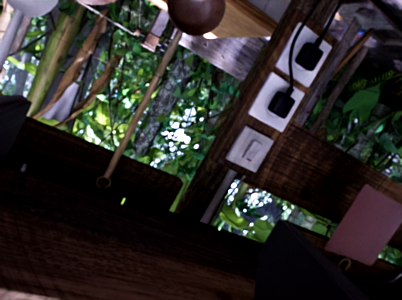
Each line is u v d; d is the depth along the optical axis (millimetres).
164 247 467
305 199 764
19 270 296
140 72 3037
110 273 356
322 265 70
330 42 615
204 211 674
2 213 356
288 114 627
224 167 657
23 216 369
